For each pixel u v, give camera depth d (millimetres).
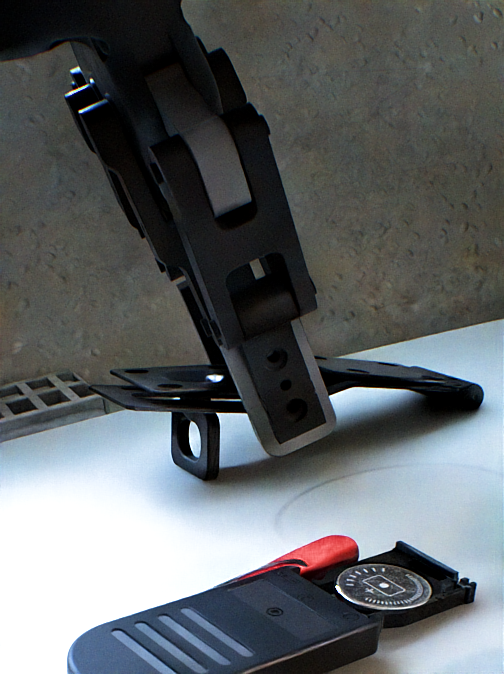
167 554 312
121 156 299
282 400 332
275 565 259
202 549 311
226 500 340
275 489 341
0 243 564
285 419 335
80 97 317
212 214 271
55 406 506
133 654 224
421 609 250
